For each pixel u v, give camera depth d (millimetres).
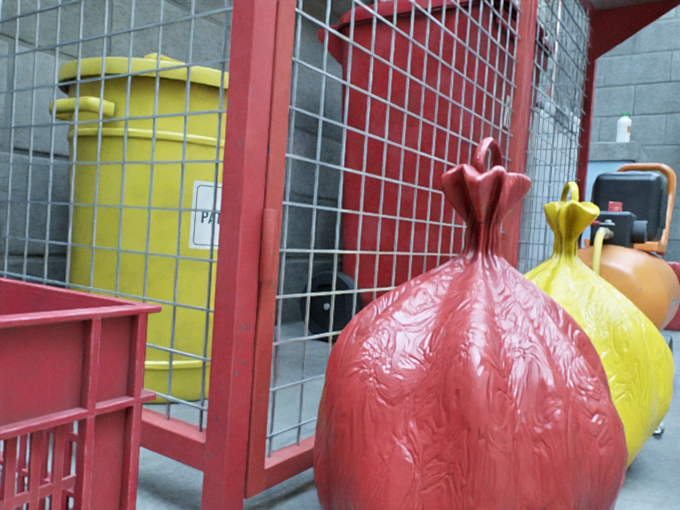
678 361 1721
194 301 969
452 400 434
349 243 1613
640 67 4005
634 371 732
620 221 1251
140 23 1362
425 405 450
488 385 424
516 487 417
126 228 931
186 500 638
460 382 432
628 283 1189
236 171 549
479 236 549
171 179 931
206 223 965
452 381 439
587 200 2570
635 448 730
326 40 657
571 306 777
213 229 589
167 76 898
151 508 615
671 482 789
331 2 1976
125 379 379
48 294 437
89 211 951
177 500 637
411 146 1495
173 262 946
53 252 1229
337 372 534
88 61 912
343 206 1628
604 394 460
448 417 434
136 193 926
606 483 442
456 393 433
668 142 3906
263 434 596
